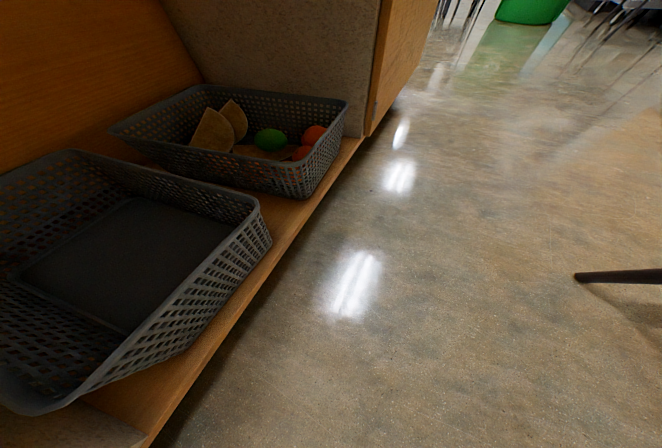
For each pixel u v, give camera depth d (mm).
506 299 396
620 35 1579
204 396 311
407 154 674
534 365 334
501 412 300
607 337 358
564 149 690
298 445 280
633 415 298
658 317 377
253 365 334
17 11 268
